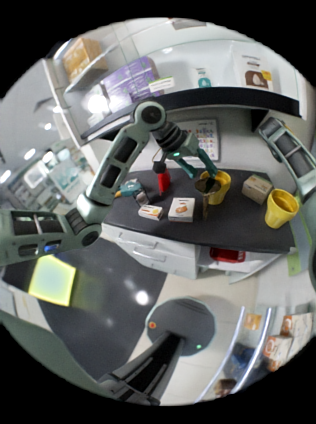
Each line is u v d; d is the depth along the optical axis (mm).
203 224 346
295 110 76
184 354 357
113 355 468
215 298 782
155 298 919
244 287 752
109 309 881
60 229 179
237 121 336
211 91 160
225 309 678
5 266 318
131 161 205
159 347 287
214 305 739
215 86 146
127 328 717
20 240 82
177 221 379
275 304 331
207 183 270
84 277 1210
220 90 149
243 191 376
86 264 1358
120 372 81
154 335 505
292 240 200
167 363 174
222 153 486
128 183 593
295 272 275
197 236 324
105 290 1052
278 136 131
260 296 548
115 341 603
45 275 763
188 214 351
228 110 316
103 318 802
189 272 697
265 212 300
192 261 489
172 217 370
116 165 198
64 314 796
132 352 512
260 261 382
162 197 488
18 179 1964
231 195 395
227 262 548
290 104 75
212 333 433
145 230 389
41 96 583
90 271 1266
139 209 473
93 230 245
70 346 441
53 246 1833
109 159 186
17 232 85
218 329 564
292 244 194
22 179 2154
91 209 215
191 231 341
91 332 660
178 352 275
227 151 466
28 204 2522
